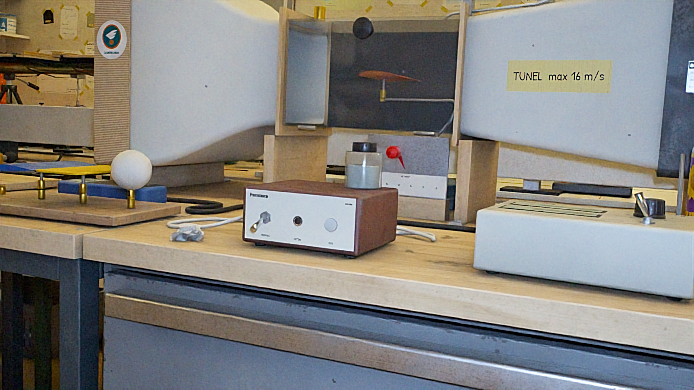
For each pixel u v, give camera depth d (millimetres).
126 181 805
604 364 537
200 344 691
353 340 596
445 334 587
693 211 688
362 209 649
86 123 1576
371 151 710
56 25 4539
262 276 639
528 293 553
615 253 561
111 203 862
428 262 659
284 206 676
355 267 621
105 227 772
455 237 815
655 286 549
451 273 615
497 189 1347
